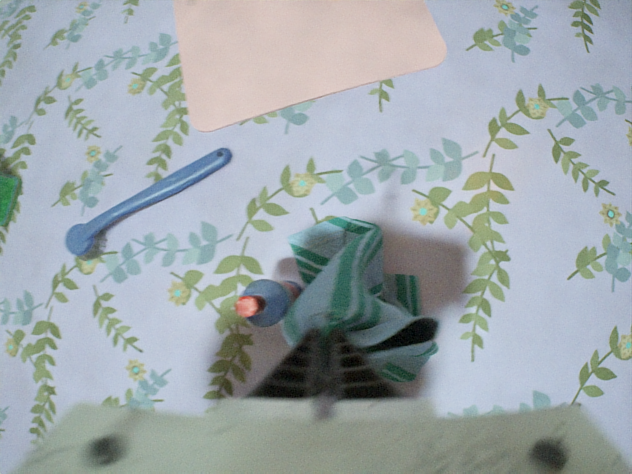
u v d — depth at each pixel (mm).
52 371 412
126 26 473
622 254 338
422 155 385
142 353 397
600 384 322
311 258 383
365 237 288
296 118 411
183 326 395
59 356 413
